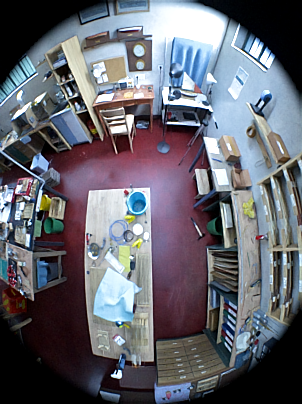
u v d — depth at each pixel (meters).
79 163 2.080
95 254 0.882
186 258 1.611
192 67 1.204
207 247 1.572
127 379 0.986
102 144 2.179
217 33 0.706
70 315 1.340
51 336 1.154
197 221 1.750
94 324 0.714
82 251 1.651
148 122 2.238
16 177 2.111
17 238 0.944
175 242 1.678
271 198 0.721
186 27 0.741
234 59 0.764
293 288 0.378
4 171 2.213
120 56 1.124
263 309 0.619
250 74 0.649
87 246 0.901
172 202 1.838
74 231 1.735
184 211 1.797
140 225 0.916
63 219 1.789
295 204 0.416
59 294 1.433
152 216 1.787
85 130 1.901
